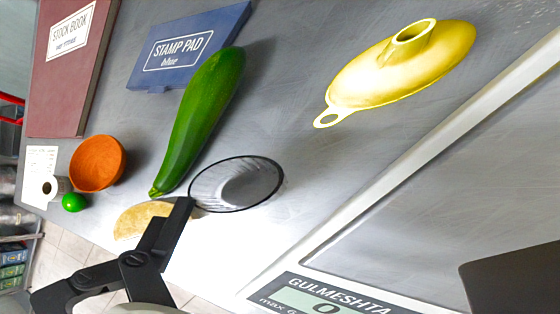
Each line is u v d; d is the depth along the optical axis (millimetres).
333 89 169
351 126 177
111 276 76
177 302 1189
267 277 207
